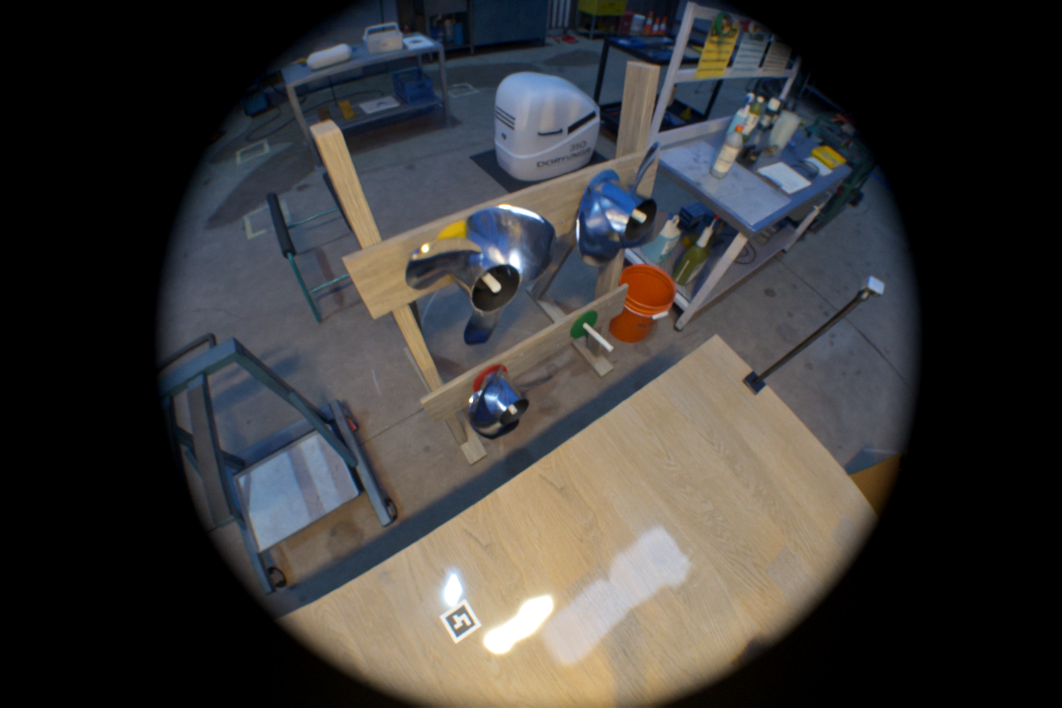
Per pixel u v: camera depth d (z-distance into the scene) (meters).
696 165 1.566
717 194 1.442
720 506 0.834
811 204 1.812
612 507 0.819
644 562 0.755
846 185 2.294
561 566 0.740
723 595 0.718
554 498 0.821
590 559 0.752
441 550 0.738
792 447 0.933
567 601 0.702
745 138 1.803
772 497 0.851
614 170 0.960
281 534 1.135
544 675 0.617
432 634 0.644
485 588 0.704
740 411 0.986
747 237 1.367
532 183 2.690
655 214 0.933
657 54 2.543
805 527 0.808
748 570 0.750
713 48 1.293
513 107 2.263
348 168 0.575
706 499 0.842
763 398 1.015
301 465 1.282
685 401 0.991
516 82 2.236
